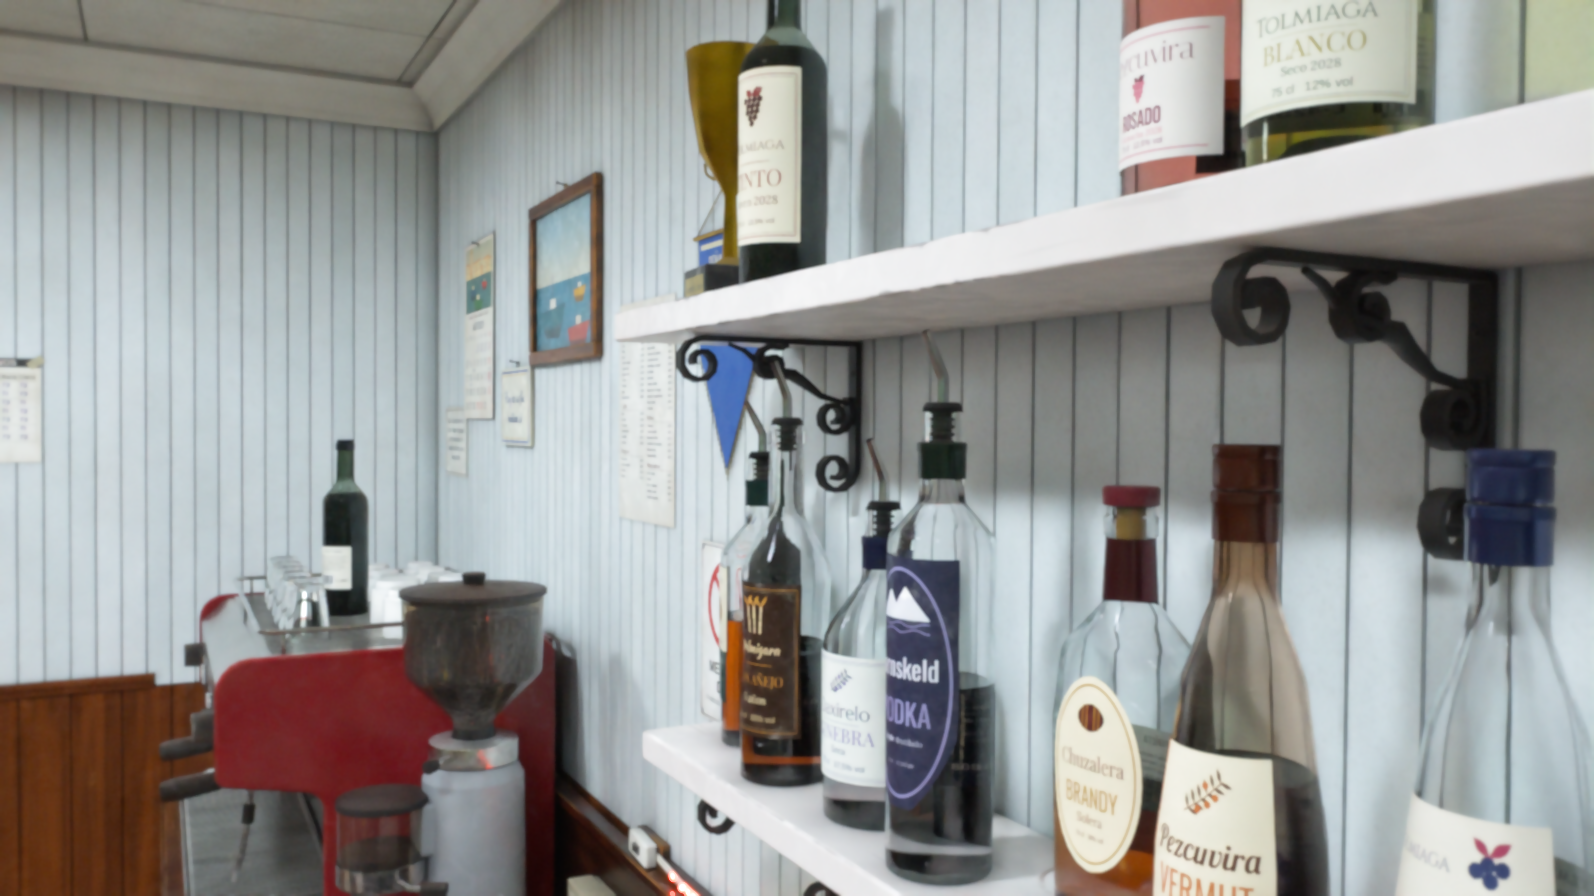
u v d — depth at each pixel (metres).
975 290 0.699
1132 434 0.820
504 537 2.309
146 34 2.408
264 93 2.641
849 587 1.157
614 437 1.751
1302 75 0.528
